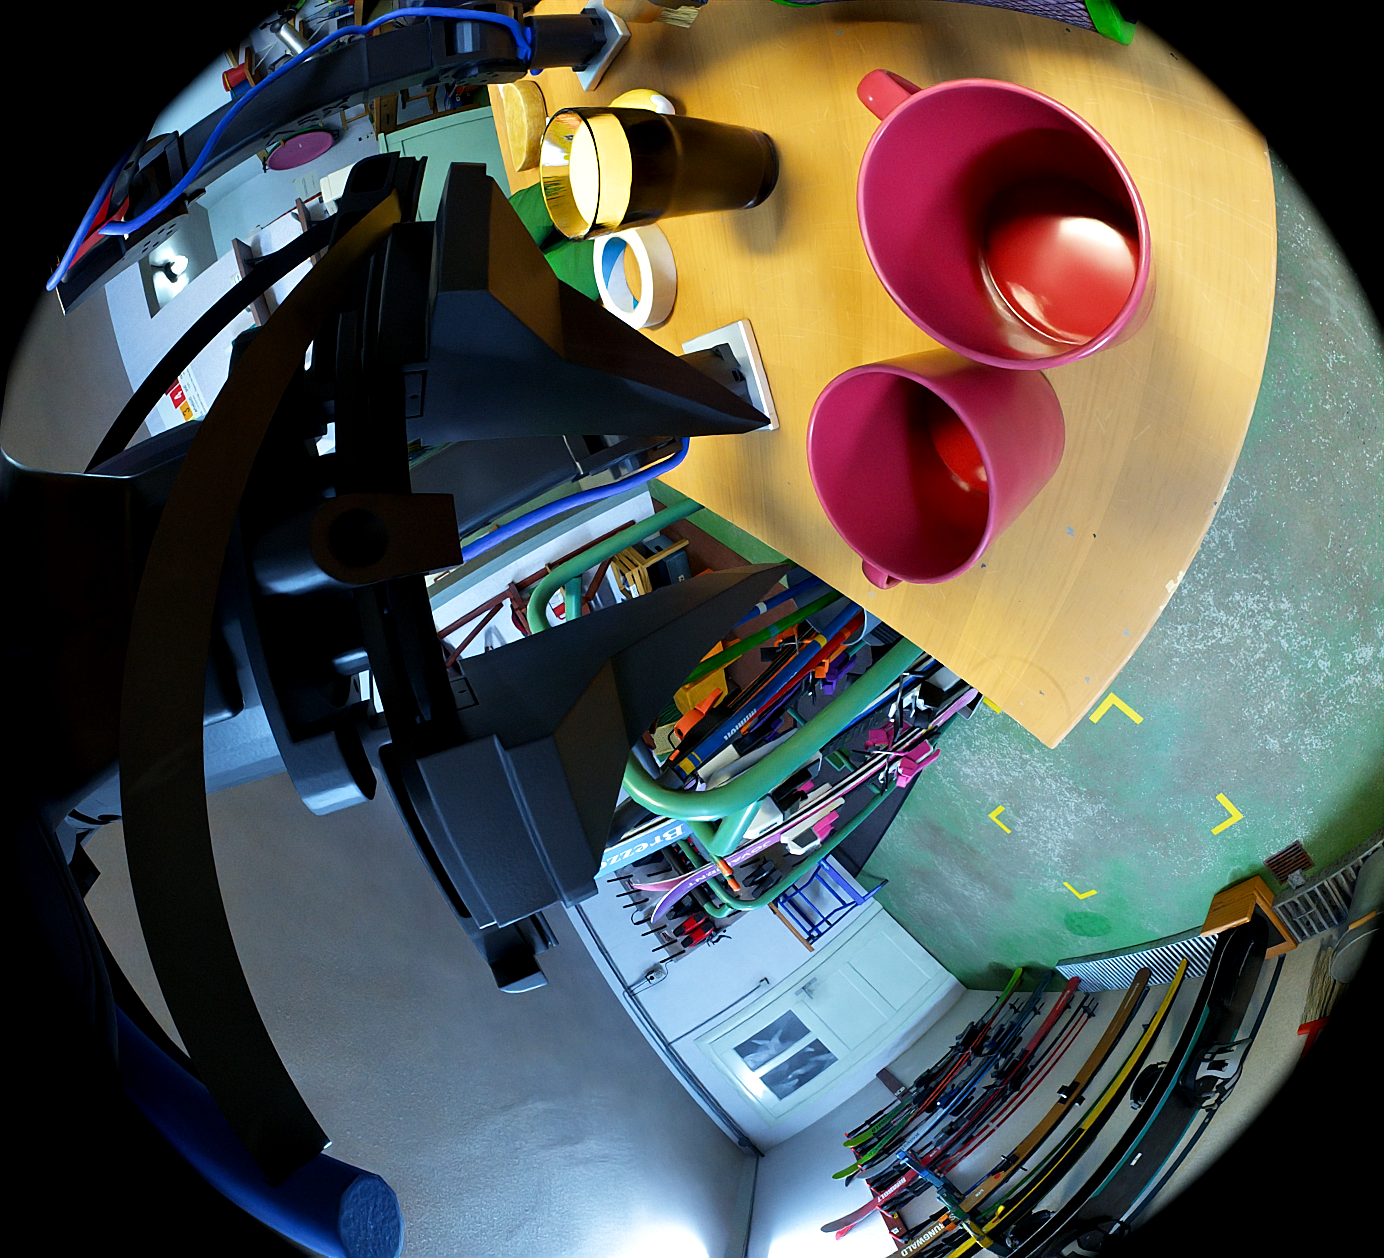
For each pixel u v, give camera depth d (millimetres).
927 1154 688
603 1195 619
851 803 2485
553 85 179
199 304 516
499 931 65
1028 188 72
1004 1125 595
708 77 117
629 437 236
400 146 563
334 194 558
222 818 678
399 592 55
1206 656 463
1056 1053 796
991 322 104
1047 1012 1154
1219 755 451
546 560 2452
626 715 68
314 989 610
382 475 51
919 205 82
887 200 77
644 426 91
